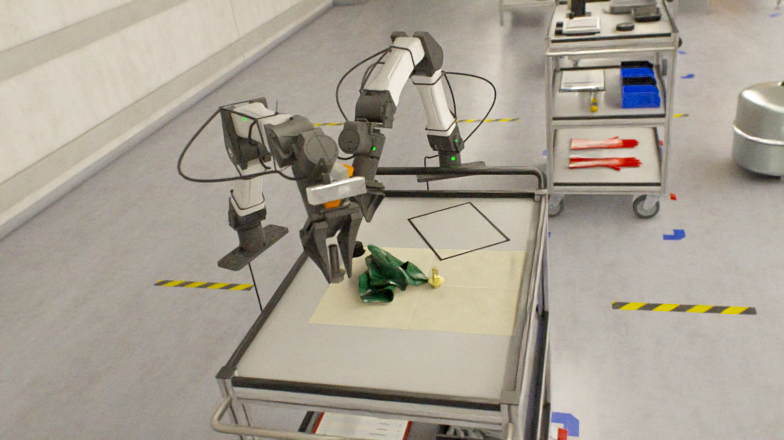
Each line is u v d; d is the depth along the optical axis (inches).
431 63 64.22
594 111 123.93
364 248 63.51
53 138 172.36
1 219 157.48
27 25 163.97
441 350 49.37
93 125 186.13
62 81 175.03
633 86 125.39
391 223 67.15
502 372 46.55
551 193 130.18
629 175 129.43
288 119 47.02
